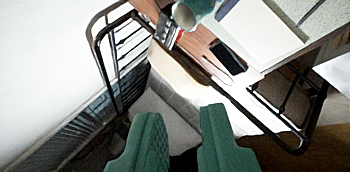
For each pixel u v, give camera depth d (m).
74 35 0.670
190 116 1.720
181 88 0.986
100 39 0.716
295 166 2.144
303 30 0.368
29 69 0.611
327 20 0.329
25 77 0.623
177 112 1.853
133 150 0.058
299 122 0.870
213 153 0.051
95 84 1.158
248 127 1.150
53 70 0.718
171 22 0.565
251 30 0.441
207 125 0.060
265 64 0.491
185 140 1.813
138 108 1.895
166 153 0.080
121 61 1.233
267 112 0.920
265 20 0.400
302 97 0.916
